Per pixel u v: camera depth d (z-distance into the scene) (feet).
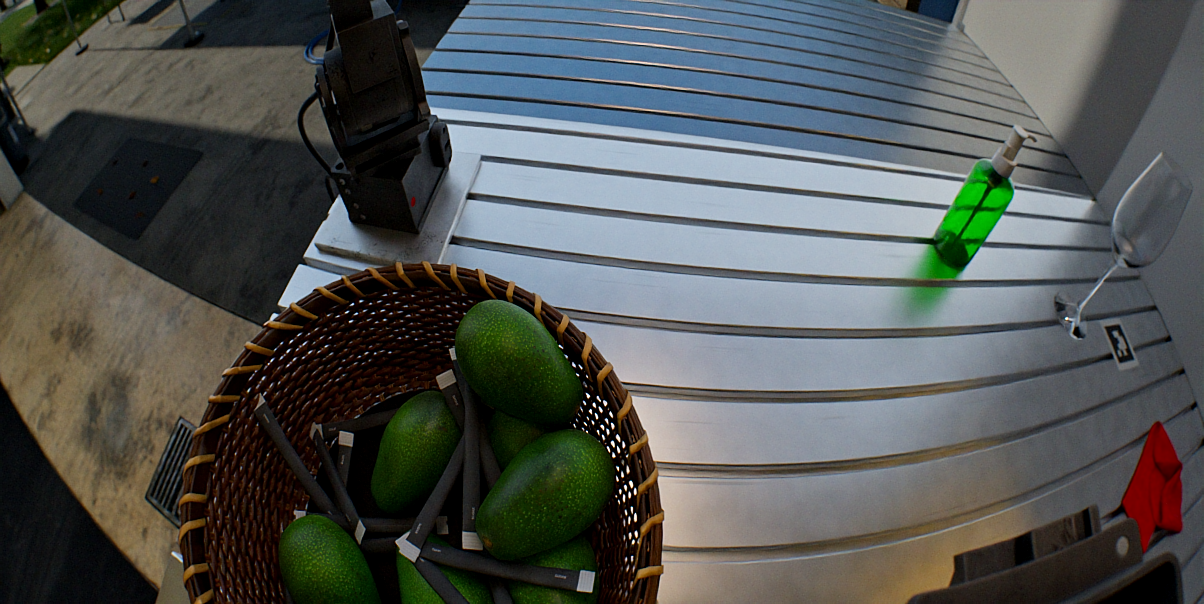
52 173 5.623
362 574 0.626
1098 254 1.300
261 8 10.634
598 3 2.791
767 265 1.397
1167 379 0.762
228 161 6.052
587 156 1.760
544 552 0.664
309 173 5.906
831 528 0.817
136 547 2.108
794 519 0.848
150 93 7.705
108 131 6.680
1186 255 0.834
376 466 0.804
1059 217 1.501
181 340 3.822
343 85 1.026
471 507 0.687
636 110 1.996
